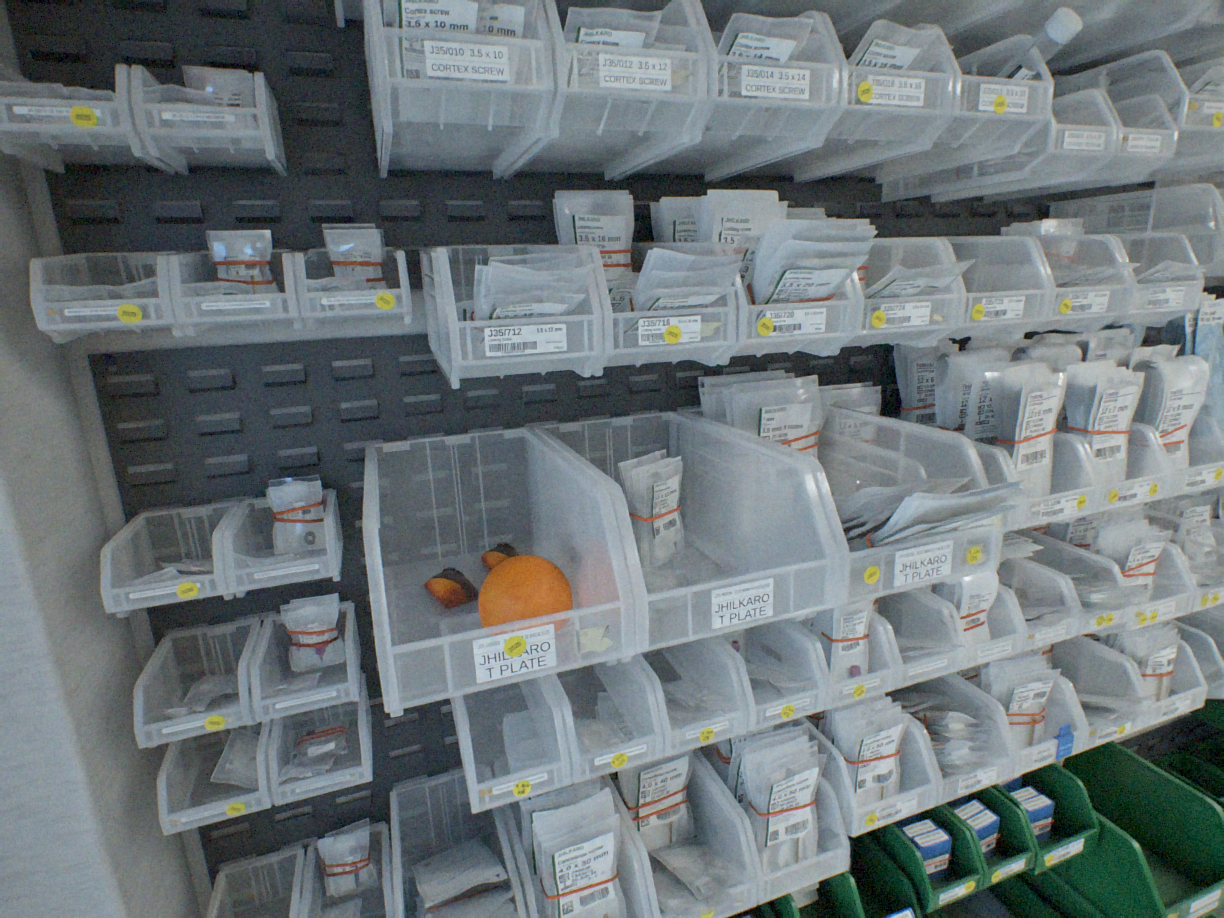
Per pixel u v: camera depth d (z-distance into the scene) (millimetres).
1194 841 1125
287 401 780
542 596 656
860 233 643
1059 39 668
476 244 820
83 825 639
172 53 680
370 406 805
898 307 723
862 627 837
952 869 1034
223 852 867
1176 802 1144
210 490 772
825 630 842
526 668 544
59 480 655
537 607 651
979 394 917
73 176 670
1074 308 815
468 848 926
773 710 776
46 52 637
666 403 949
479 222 811
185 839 852
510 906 738
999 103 704
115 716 709
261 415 774
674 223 837
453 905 789
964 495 616
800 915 975
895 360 1042
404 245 793
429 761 940
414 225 787
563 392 893
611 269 802
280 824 876
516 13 530
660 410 948
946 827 1035
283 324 766
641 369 925
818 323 693
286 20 701
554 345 602
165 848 793
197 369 742
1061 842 1042
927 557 673
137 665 781
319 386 789
